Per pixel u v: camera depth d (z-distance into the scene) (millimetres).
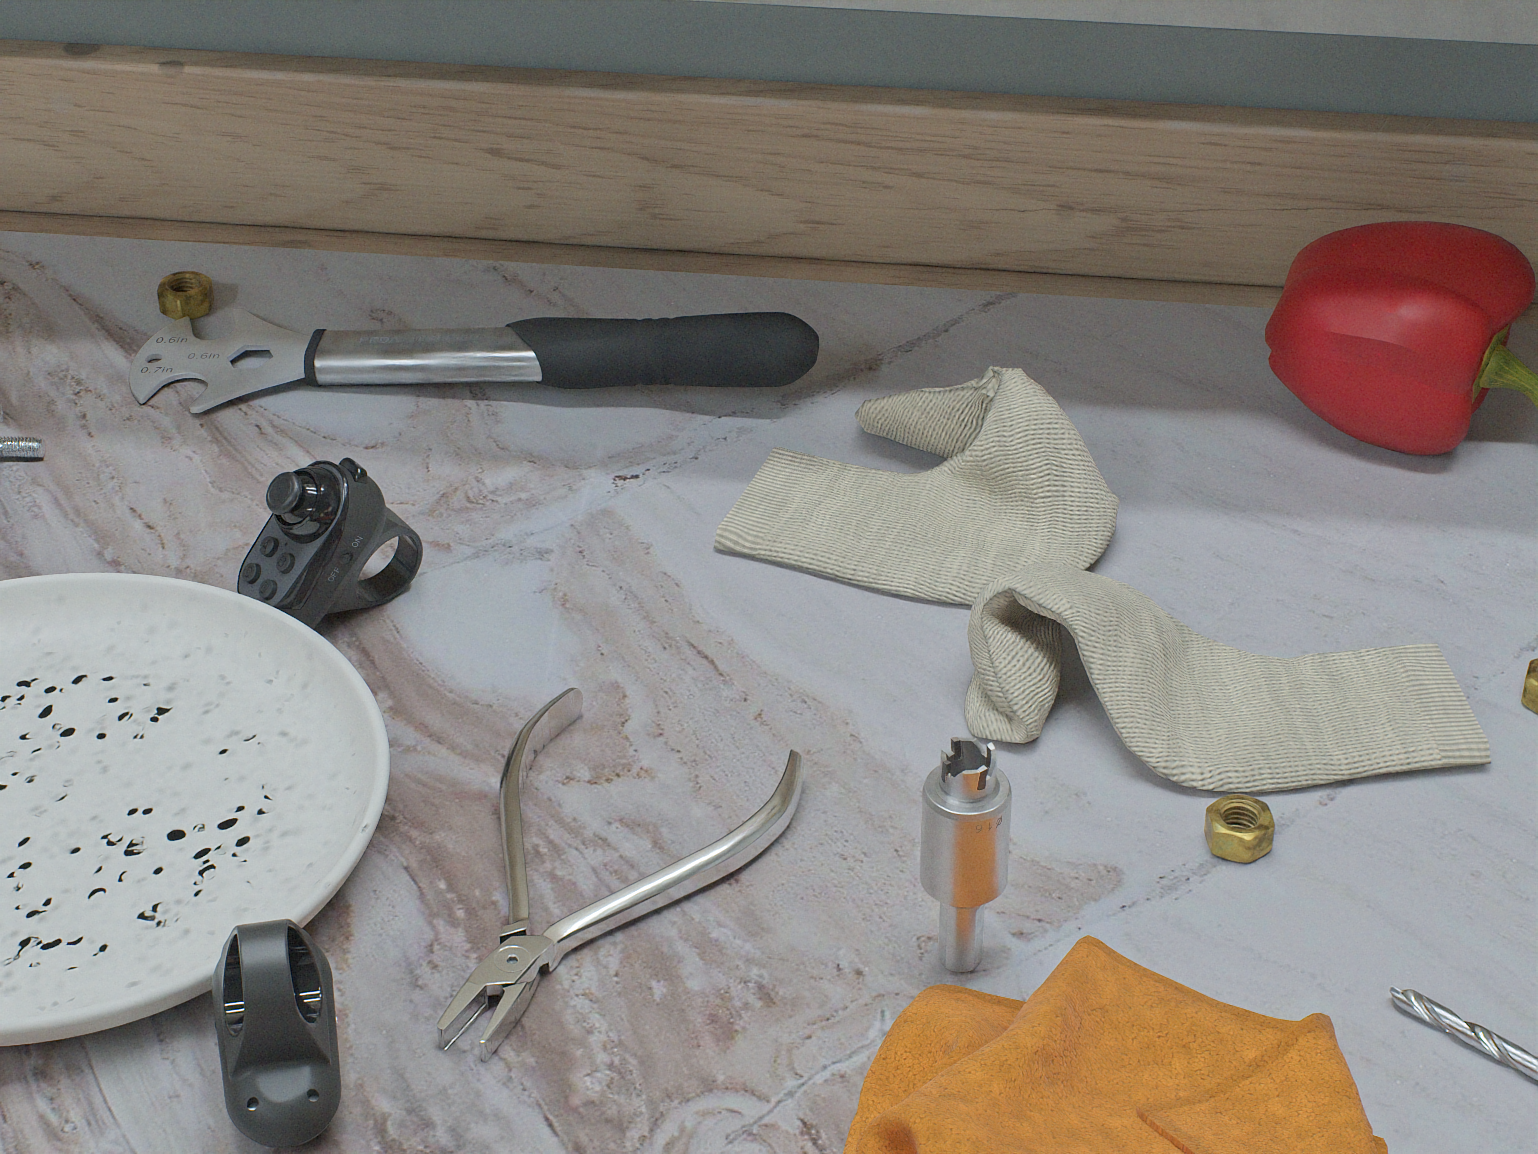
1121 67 1181
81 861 933
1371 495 1095
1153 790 970
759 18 1187
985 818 863
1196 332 1180
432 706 1004
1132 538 1075
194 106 1219
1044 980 903
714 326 1125
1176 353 1168
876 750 986
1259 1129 838
